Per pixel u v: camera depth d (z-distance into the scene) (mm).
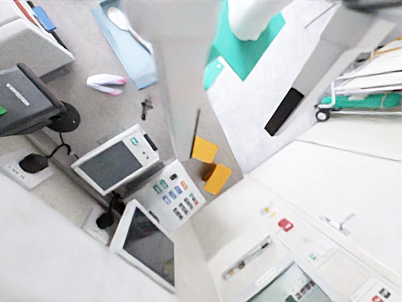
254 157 1921
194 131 64
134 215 424
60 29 376
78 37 391
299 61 1724
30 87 205
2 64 281
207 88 1439
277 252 1092
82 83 421
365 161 1340
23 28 243
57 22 371
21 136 373
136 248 366
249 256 1092
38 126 286
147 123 511
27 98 204
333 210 1143
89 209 433
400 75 1290
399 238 869
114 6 383
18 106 199
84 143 466
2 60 273
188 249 1041
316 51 70
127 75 452
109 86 445
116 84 449
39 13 327
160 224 583
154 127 523
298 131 2055
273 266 917
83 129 454
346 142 1613
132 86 465
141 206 482
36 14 326
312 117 2068
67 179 425
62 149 447
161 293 55
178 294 590
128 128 496
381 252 857
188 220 1648
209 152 555
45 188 349
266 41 677
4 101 192
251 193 1651
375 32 57
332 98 1879
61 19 371
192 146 73
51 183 371
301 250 1036
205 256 1316
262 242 1096
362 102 1610
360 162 1354
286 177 1603
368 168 1277
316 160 1602
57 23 371
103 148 380
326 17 1674
